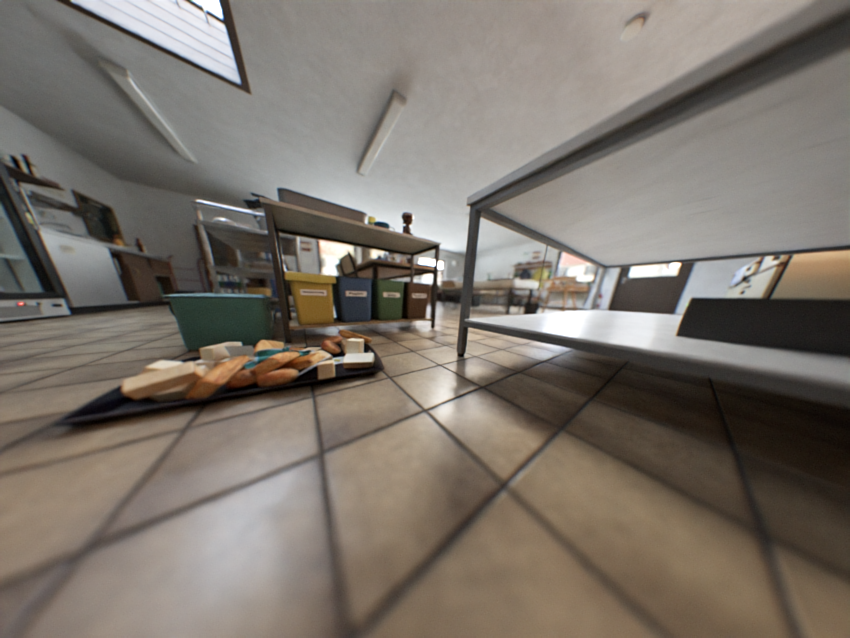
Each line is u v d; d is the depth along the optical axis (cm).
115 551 17.9
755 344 41.1
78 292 156.2
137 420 35.7
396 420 38.0
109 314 169.0
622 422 39.5
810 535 20.9
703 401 49.2
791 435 37.1
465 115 174.1
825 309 35.2
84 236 235.5
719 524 21.7
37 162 199.8
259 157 237.2
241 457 28.5
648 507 23.3
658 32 116.9
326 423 36.5
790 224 73.6
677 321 92.4
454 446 31.8
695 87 28.1
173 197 328.9
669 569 17.9
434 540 19.5
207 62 142.0
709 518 22.3
